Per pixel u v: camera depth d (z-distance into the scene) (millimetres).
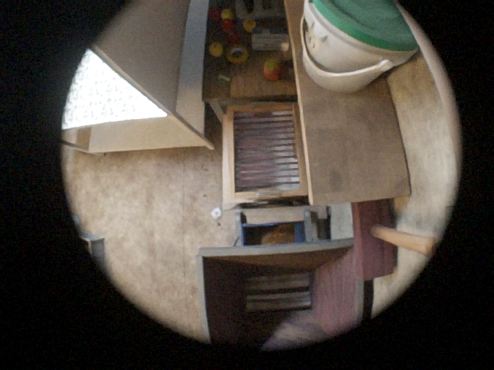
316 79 401
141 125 1534
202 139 1358
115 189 1635
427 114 308
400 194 357
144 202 1609
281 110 924
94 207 1593
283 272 647
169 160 1697
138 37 577
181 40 983
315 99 406
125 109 877
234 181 820
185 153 1711
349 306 475
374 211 407
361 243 392
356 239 405
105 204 1601
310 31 319
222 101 1036
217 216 1562
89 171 1675
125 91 901
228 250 491
